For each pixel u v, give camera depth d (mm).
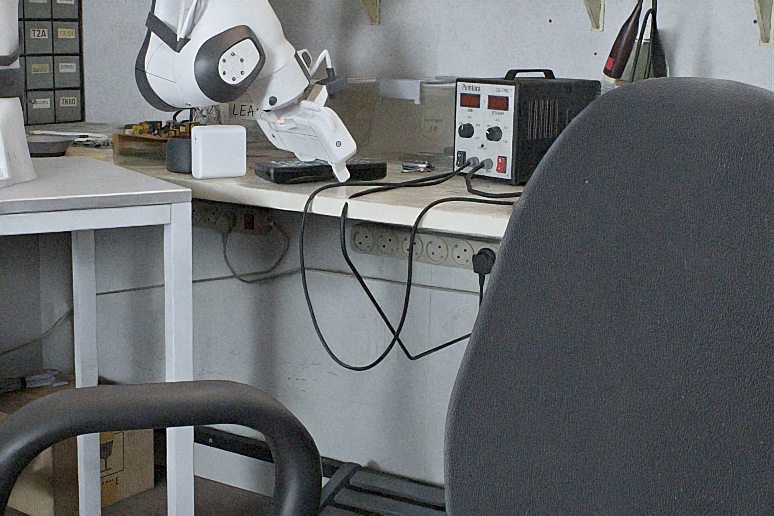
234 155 1839
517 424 956
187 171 1877
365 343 2402
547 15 2089
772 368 720
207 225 2525
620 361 859
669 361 811
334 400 2466
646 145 881
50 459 2404
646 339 838
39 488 2440
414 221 1609
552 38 2091
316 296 2450
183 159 1874
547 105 1834
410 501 2402
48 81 2639
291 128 1788
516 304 992
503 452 967
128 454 2556
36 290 2882
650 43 1729
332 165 1773
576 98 1879
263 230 2460
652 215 860
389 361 2378
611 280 886
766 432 716
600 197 917
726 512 733
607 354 874
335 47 2334
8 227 1421
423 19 2221
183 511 1607
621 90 919
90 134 2404
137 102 2632
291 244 2464
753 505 713
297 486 1078
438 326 2305
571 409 899
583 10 2053
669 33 1980
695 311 796
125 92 2647
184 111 2564
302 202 1703
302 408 2514
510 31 2131
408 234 2262
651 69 2005
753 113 781
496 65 2156
